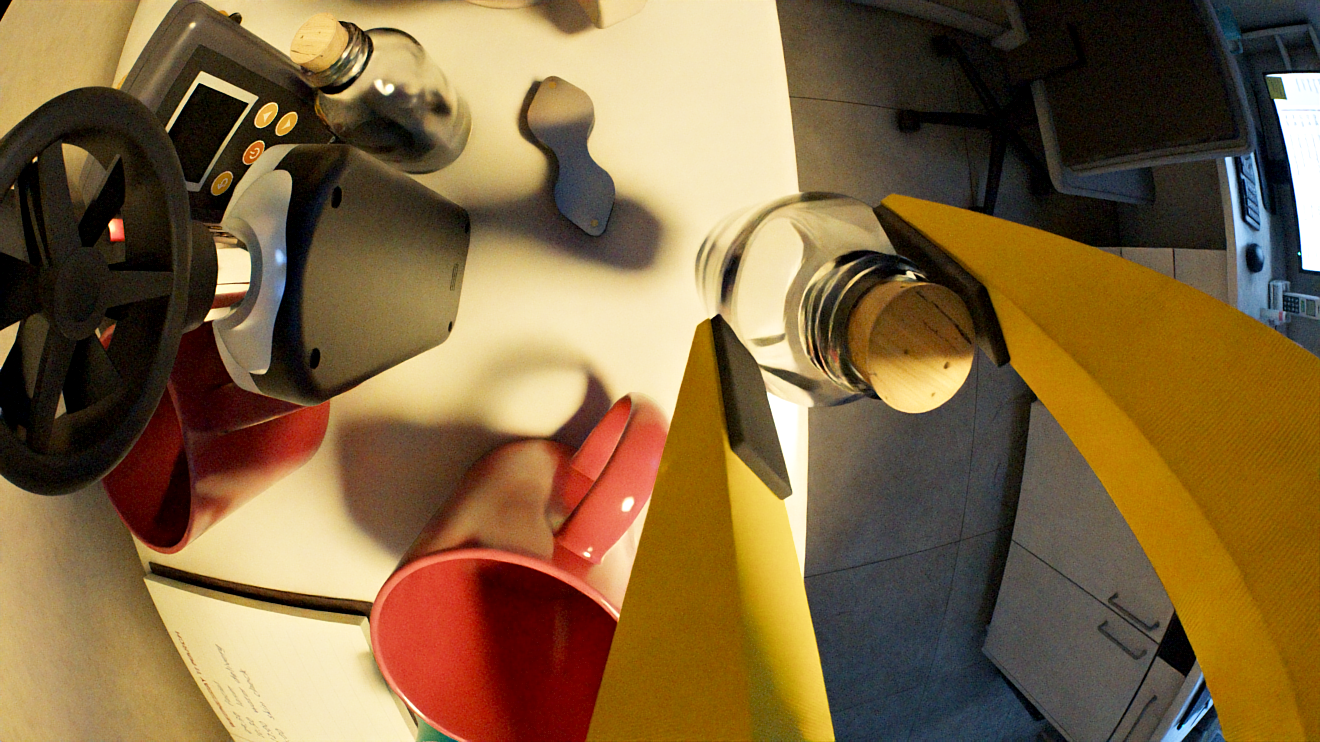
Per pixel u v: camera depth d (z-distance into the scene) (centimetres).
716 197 19.6
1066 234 118.7
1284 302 45.8
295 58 7.9
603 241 19.5
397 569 11.1
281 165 7.3
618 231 19.5
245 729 20.7
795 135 105.5
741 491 5.4
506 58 17.4
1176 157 38.1
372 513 20.3
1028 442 118.6
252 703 20.2
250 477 13.3
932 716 149.0
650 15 17.7
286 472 16.7
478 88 17.5
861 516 125.3
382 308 11.7
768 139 19.4
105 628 13.1
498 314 19.5
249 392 10.9
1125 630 74.2
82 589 12.0
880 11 100.7
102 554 15.1
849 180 108.8
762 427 6.7
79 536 13.1
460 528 12.3
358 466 19.8
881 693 141.0
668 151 19.1
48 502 10.4
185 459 14.4
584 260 19.5
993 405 124.8
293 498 19.6
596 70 18.0
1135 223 112.7
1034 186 112.6
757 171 19.6
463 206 18.5
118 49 11.2
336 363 9.6
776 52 18.7
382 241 10.8
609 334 20.2
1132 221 113.9
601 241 19.5
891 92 105.6
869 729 144.7
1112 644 77.5
